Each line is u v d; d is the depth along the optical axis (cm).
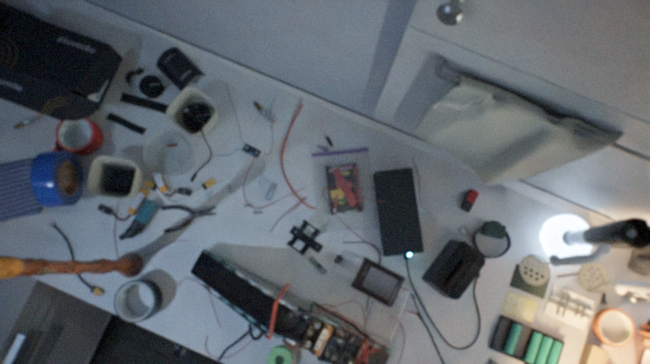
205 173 112.5
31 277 114.1
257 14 86.5
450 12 53.5
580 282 109.4
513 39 58.3
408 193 108.3
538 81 65.0
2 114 114.1
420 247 106.4
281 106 115.3
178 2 96.5
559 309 107.3
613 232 87.3
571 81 61.8
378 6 67.6
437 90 80.8
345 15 73.8
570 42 54.4
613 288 109.5
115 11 118.8
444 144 94.2
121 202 111.1
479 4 54.6
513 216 111.8
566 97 66.0
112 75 114.8
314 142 114.0
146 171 112.4
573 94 64.5
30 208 109.9
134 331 177.8
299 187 112.2
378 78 91.4
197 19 101.1
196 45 117.9
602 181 88.7
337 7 72.5
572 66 58.6
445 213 111.7
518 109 68.1
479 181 113.0
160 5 102.2
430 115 84.7
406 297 108.5
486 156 89.6
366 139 114.3
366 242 109.1
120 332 177.6
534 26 54.3
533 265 109.8
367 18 72.0
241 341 106.6
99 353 176.4
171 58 113.3
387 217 107.3
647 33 48.1
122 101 114.9
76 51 106.6
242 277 97.0
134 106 114.8
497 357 106.7
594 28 50.6
